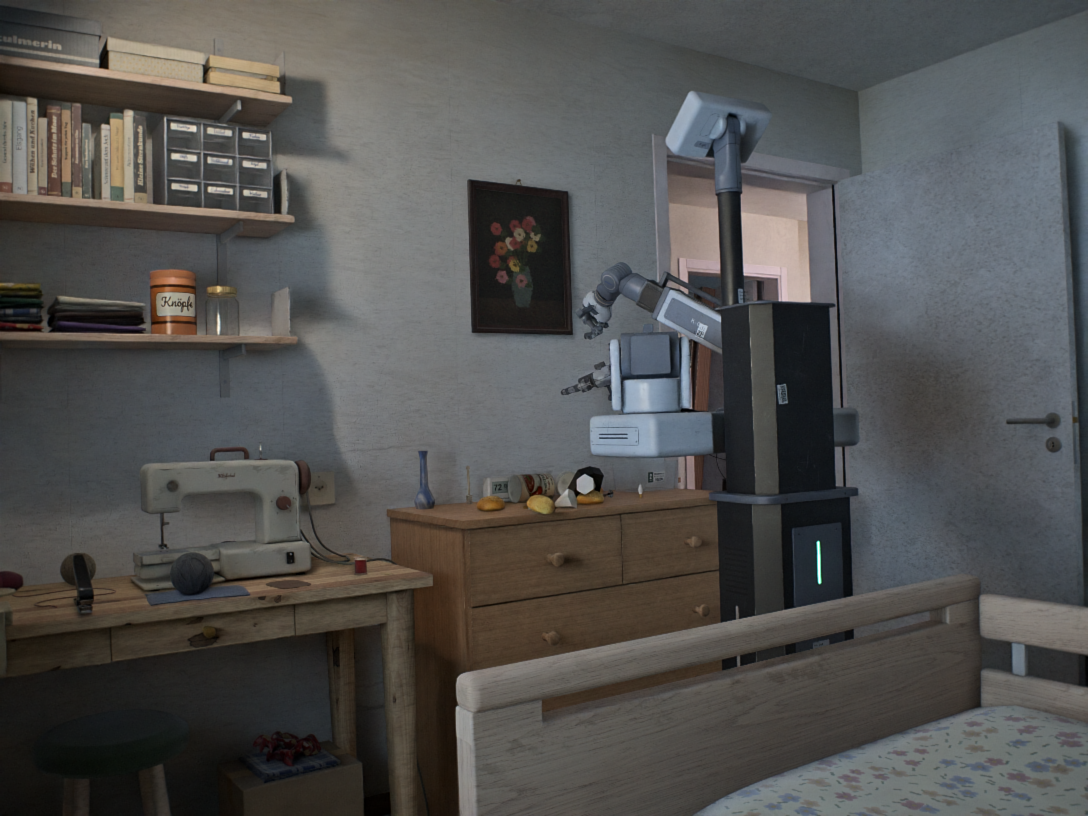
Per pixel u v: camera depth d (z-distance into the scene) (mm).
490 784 1118
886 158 3799
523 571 2408
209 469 2173
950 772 1192
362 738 2653
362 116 2709
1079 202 3154
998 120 3391
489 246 2915
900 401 3536
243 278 2512
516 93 2994
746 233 6259
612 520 2565
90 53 2126
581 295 3107
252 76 2538
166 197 2239
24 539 2209
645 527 2626
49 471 2244
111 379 2326
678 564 2687
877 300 3612
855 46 3411
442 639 2442
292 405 2575
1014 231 3144
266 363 2539
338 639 2501
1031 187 3089
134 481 2348
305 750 2344
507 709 1134
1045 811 1064
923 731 1336
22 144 2059
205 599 1956
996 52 3388
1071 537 3001
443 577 2430
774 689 1377
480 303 2892
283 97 2358
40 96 2233
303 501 2574
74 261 2287
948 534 3375
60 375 2263
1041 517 3085
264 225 2383
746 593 1930
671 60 3351
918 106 3668
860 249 3673
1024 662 1575
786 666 1393
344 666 2509
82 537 2279
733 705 1332
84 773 1860
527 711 1149
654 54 3309
